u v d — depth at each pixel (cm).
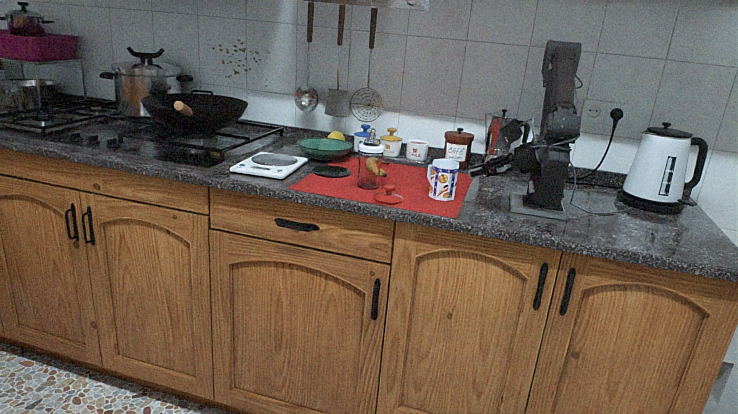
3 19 187.8
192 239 150.8
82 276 168.5
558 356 130.2
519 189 153.1
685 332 119.6
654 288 119.1
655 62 153.8
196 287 156.3
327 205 132.4
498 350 134.9
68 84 216.2
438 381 143.2
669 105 156.4
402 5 168.2
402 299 137.6
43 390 180.4
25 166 160.1
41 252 171.0
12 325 187.3
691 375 122.1
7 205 168.5
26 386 181.5
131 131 164.6
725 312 115.2
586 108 159.7
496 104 170.4
